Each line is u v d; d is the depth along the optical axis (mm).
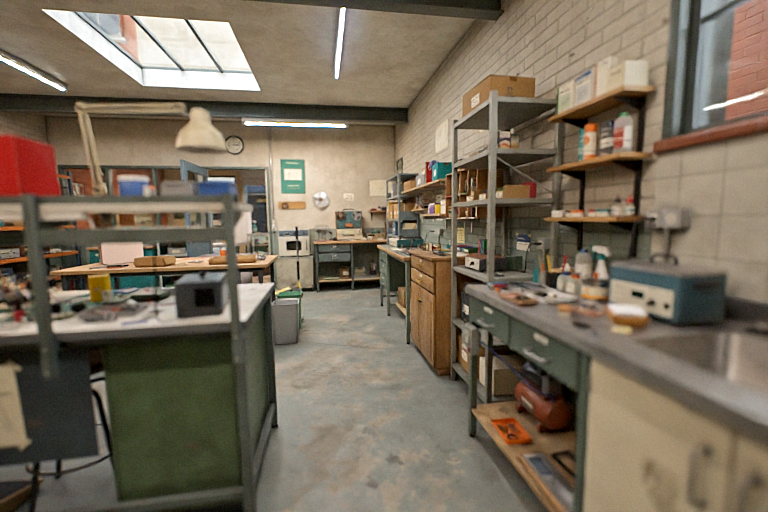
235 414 1384
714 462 703
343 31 3064
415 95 4823
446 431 1981
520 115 2130
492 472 1657
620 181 1610
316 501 1503
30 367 1209
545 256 2149
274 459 1772
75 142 5562
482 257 2261
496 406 1919
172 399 1338
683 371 793
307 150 6157
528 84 2073
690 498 716
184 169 4984
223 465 1397
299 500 1510
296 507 1473
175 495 1343
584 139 1633
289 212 6218
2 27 3001
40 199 1112
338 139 6224
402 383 2567
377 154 6365
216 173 9735
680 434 770
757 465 633
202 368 1344
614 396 944
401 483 1597
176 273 3223
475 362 1876
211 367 1349
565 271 1643
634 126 1529
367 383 2576
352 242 5844
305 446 1870
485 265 2211
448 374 2689
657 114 1424
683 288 1083
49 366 1140
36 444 1238
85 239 1122
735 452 667
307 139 6137
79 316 1299
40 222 1132
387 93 4729
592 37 1750
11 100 4570
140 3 2704
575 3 1856
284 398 2378
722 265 1202
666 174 1385
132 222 7392
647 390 846
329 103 5095
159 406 1333
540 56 2158
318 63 3789
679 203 1339
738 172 1146
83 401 1249
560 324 1152
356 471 1678
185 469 1374
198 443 1372
